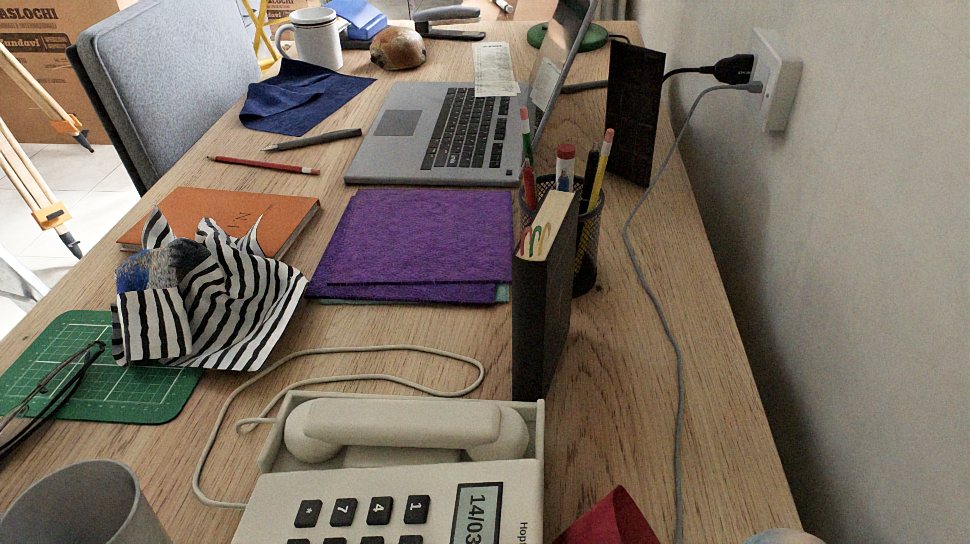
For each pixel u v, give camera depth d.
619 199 0.774
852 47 0.533
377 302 0.627
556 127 0.937
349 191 0.805
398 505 0.399
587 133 0.919
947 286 0.398
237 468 0.481
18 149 1.800
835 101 0.561
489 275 0.640
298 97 1.031
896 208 0.458
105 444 0.502
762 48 0.686
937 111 0.414
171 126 0.941
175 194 0.781
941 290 0.404
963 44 0.390
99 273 0.680
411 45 1.120
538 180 0.625
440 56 1.191
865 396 0.492
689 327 0.592
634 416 0.511
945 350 0.398
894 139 0.464
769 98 0.659
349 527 0.393
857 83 0.522
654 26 1.536
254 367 0.530
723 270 0.886
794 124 0.651
